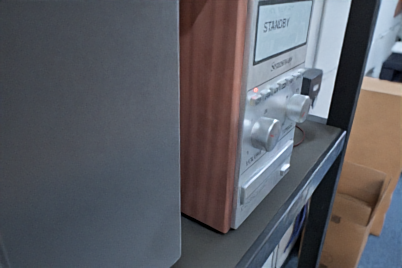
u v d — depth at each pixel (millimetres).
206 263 302
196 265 300
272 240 352
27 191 158
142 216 236
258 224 352
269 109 321
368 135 2135
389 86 2079
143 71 198
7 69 136
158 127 223
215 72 265
